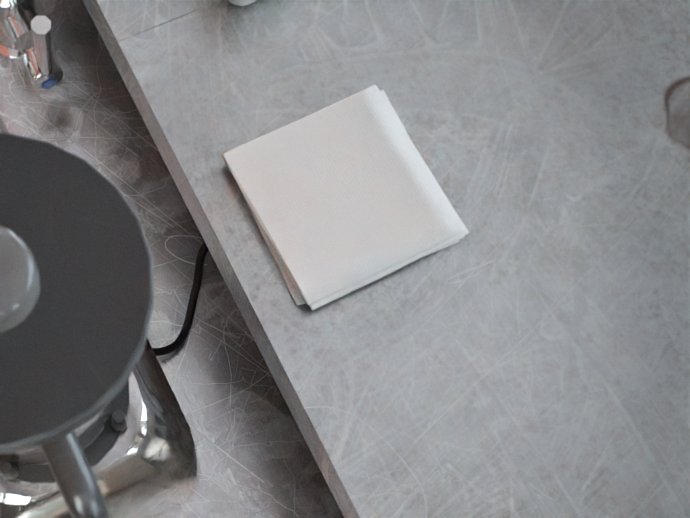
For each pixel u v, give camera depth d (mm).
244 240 650
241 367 814
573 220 658
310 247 636
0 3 806
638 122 676
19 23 818
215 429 801
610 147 671
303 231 639
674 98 681
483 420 624
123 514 689
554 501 612
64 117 866
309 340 635
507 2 697
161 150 699
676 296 646
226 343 819
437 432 621
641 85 683
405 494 612
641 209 661
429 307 641
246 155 651
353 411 624
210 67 681
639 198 663
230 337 820
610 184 665
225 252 648
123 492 648
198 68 680
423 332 637
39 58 772
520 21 694
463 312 641
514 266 649
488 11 695
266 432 802
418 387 628
